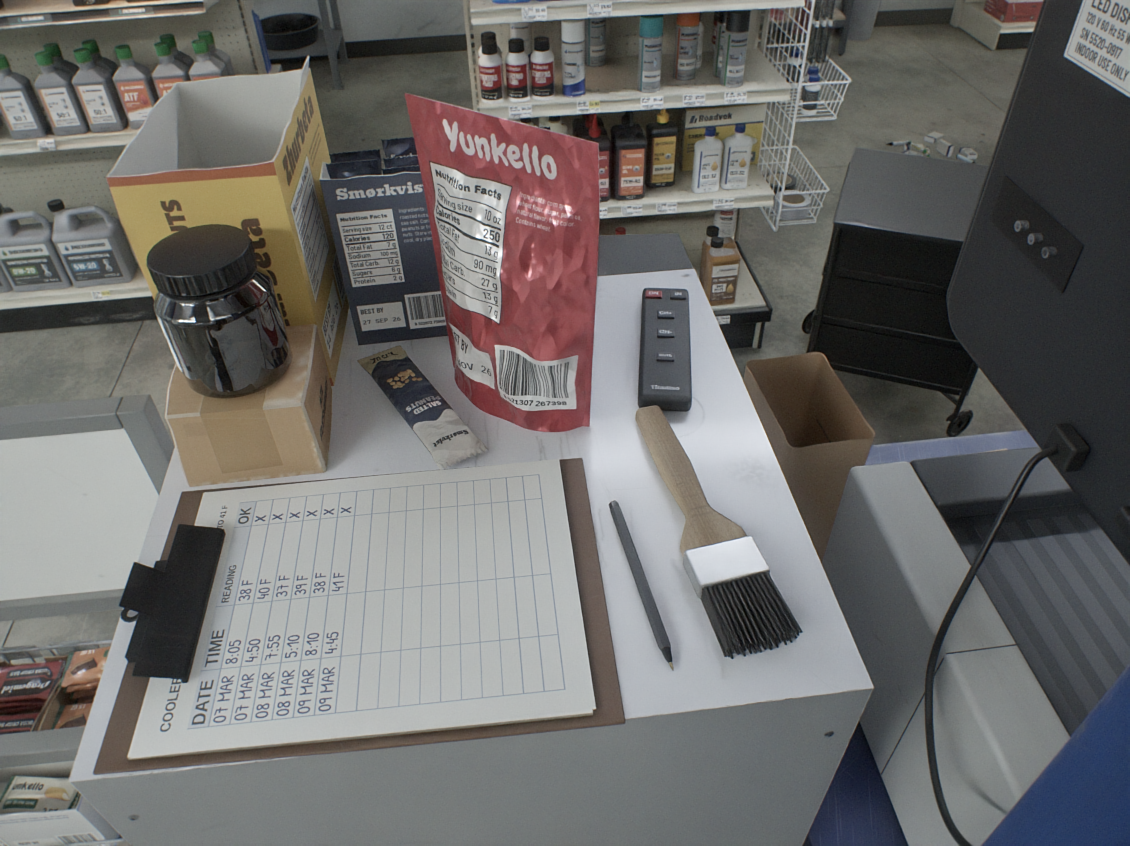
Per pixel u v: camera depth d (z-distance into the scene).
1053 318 0.627
